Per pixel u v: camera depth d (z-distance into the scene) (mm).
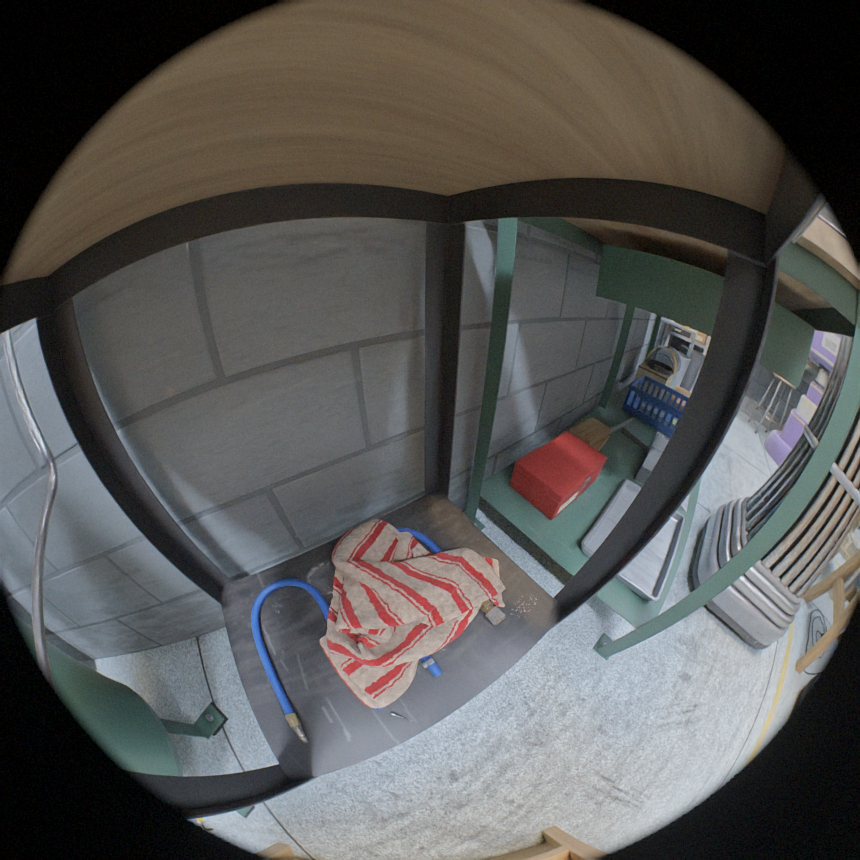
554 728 308
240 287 243
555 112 67
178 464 280
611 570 277
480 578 405
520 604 385
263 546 444
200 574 319
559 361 777
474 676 288
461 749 294
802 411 700
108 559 212
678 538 486
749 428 1386
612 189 136
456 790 203
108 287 122
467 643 334
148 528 225
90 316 117
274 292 273
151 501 233
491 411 549
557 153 119
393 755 279
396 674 285
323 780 195
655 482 209
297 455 408
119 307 145
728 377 125
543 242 492
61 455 126
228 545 390
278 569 419
